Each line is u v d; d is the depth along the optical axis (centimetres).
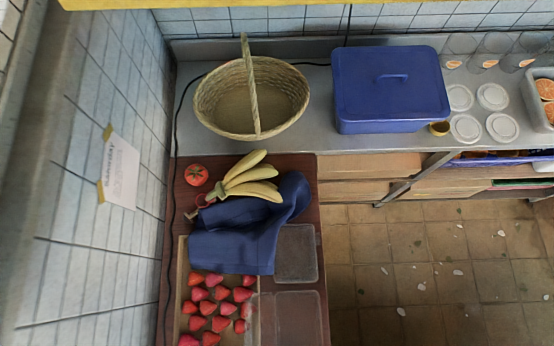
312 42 92.0
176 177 85.5
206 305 71.8
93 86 53.4
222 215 80.4
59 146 44.2
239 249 74.8
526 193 159.9
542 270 160.2
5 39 43.1
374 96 78.8
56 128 43.3
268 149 88.3
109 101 58.7
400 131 88.1
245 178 74.6
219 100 92.7
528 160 109.1
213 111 91.4
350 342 149.3
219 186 78.3
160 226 84.0
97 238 53.2
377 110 77.5
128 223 65.1
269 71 90.8
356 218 168.5
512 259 161.9
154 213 79.9
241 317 73.6
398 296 155.9
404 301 155.2
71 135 47.0
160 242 83.6
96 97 54.2
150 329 75.0
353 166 113.4
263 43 91.7
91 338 50.6
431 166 108.7
